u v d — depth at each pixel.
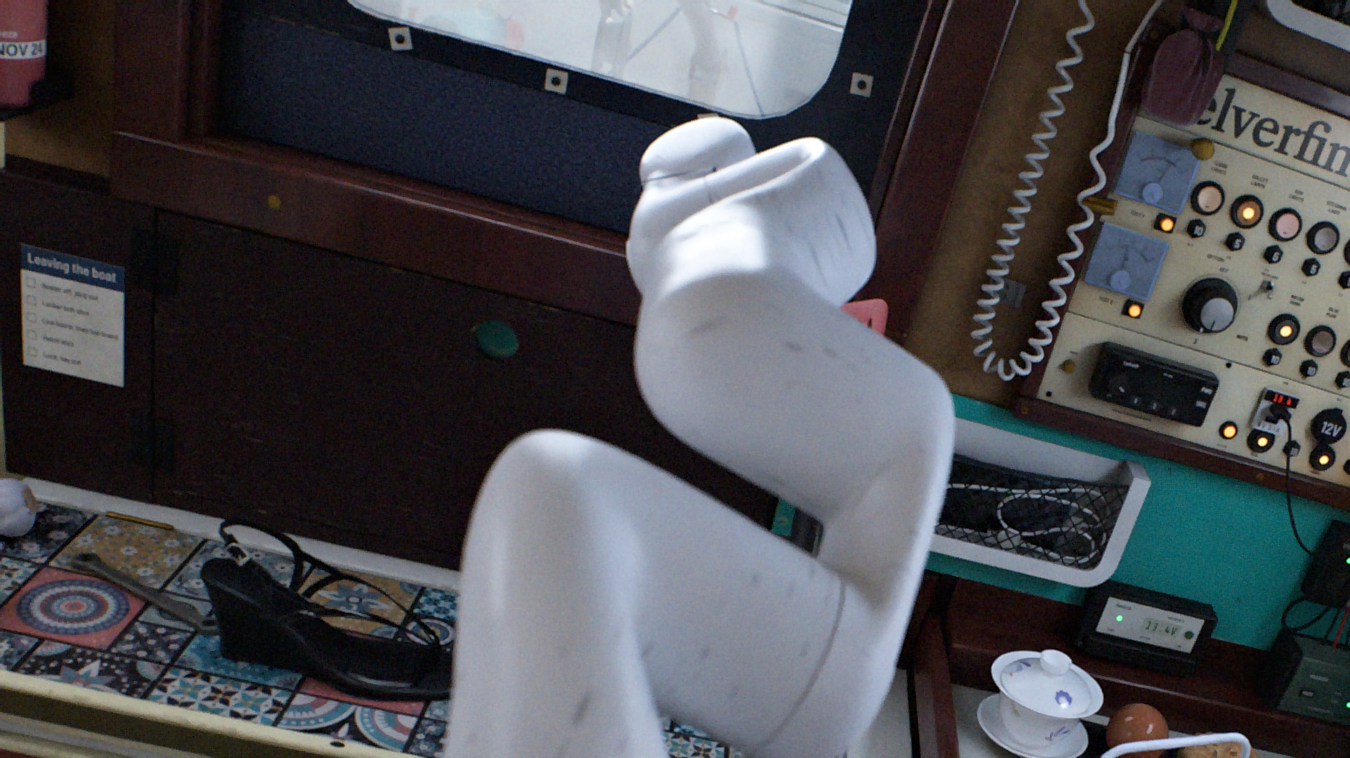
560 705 0.409
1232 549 1.308
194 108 0.983
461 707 0.419
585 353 1.118
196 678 0.974
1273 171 1.101
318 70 1.012
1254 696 1.360
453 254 1.052
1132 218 1.110
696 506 0.485
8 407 1.074
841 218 0.678
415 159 1.060
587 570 0.421
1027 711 1.163
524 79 1.039
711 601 0.475
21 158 0.982
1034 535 1.252
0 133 0.969
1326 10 1.010
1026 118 1.072
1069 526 1.271
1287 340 1.180
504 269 1.064
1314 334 1.182
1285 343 1.182
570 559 0.420
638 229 0.738
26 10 0.872
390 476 1.155
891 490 0.545
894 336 1.136
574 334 1.108
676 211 0.735
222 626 0.986
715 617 0.476
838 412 0.532
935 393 0.560
